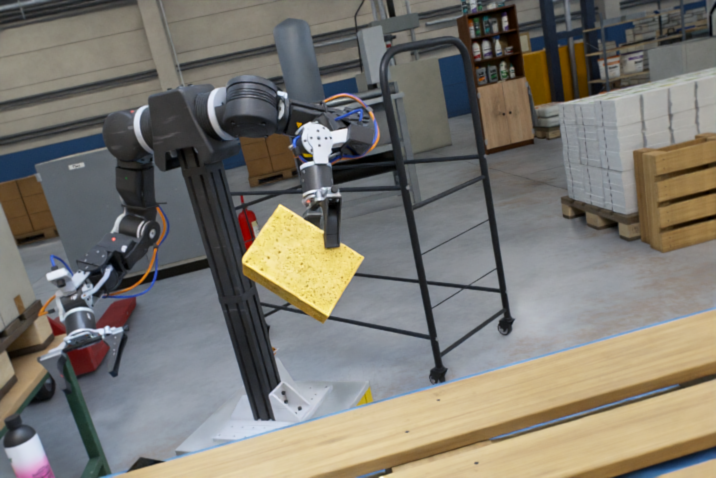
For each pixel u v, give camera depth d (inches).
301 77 217.82
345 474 32.82
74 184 183.82
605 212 144.56
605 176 142.86
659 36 310.13
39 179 181.77
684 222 131.27
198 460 36.41
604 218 149.16
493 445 31.74
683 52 194.34
